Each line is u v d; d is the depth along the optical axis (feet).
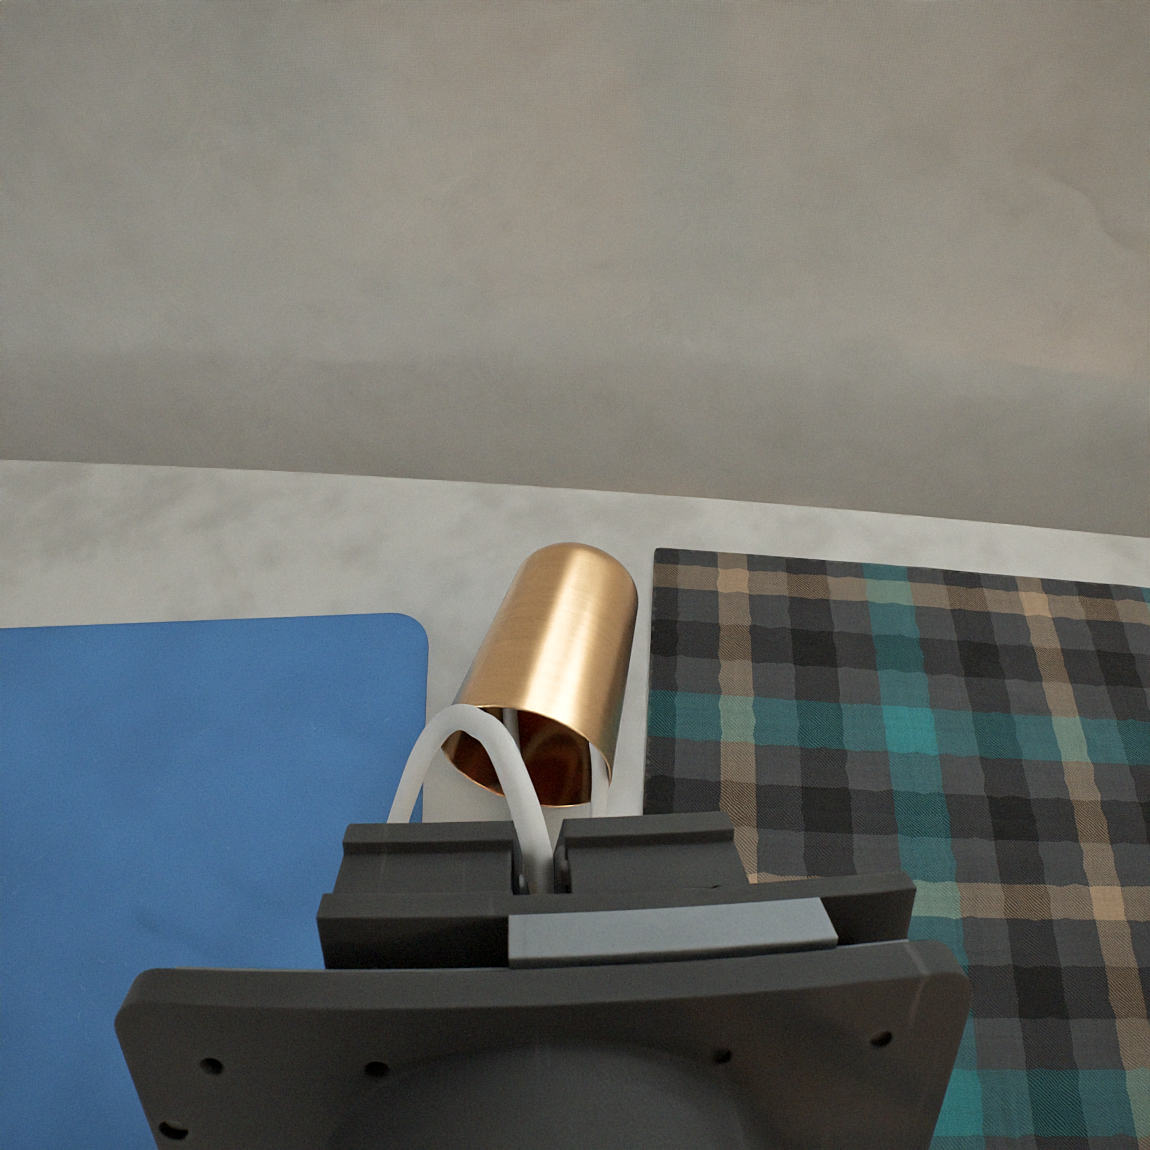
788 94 1.812
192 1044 0.311
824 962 0.326
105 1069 1.087
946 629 1.568
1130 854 1.292
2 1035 1.105
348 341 2.385
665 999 0.312
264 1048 0.312
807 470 2.672
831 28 1.684
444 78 1.789
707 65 1.785
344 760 1.397
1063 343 2.189
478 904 0.365
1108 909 1.238
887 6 1.625
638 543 1.697
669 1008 0.313
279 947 1.208
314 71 1.772
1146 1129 1.040
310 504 1.759
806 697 1.481
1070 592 1.624
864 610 1.593
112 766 1.379
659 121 1.894
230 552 1.680
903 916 0.371
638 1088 0.299
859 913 0.369
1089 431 2.401
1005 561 1.678
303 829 1.322
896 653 1.533
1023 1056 1.110
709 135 1.911
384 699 1.469
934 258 2.057
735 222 2.077
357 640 1.542
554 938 0.345
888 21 1.648
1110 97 1.684
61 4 1.663
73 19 1.689
